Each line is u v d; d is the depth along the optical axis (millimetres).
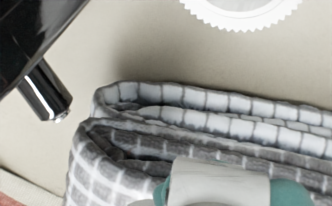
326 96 304
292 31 291
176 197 96
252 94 312
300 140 285
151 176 260
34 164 365
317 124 301
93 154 261
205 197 96
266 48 298
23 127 353
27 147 360
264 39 296
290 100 310
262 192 97
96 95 294
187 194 96
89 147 263
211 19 235
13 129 355
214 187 97
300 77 302
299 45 294
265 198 97
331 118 299
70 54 323
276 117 302
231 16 232
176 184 97
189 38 304
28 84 232
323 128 295
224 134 288
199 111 304
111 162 257
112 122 277
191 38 304
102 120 277
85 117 341
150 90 305
